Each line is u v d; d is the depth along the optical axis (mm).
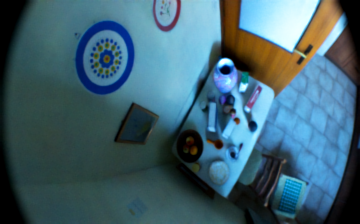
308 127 1381
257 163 1201
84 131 417
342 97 1175
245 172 1227
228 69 1099
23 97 190
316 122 1340
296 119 1475
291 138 1457
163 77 709
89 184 501
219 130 1121
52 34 210
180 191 1063
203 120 1190
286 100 1578
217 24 992
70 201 354
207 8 756
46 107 263
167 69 708
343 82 1187
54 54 236
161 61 635
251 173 1201
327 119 1265
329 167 1123
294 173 1345
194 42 819
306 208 1151
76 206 360
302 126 1422
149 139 871
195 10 666
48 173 315
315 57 1476
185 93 1052
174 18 547
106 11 309
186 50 783
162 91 761
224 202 1429
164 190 922
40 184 287
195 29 758
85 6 251
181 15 595
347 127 1065
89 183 506
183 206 877
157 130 915
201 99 1240
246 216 1263
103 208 451
